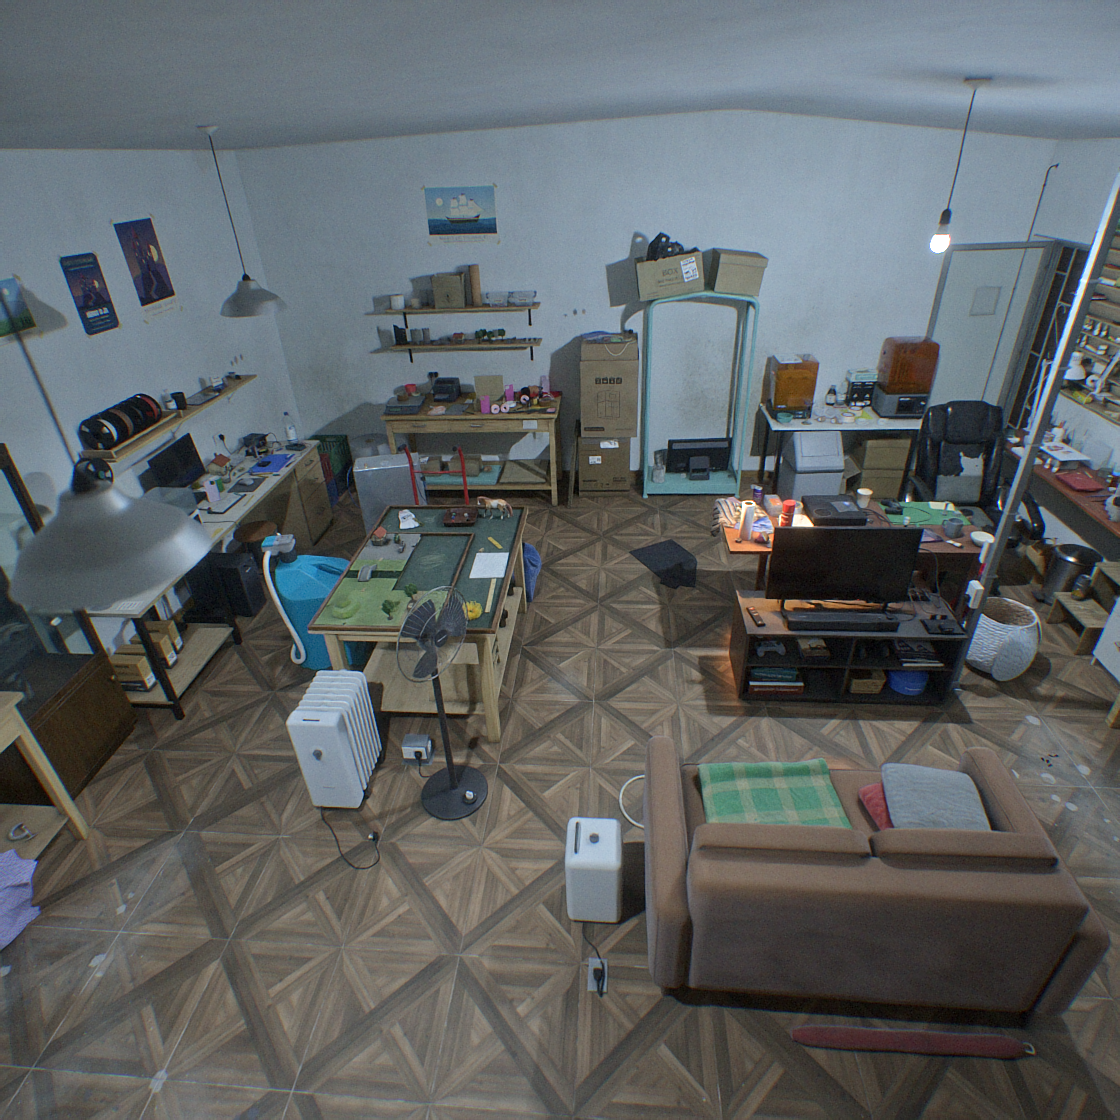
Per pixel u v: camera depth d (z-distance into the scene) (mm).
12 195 3360
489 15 1163
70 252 3717
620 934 2660
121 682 3796
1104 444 4310
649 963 2349
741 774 2736
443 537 3962
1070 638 4100
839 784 2715
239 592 4543
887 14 1458
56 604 1078
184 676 3914
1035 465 4386
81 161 3788
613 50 1667
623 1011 2421
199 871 2976
